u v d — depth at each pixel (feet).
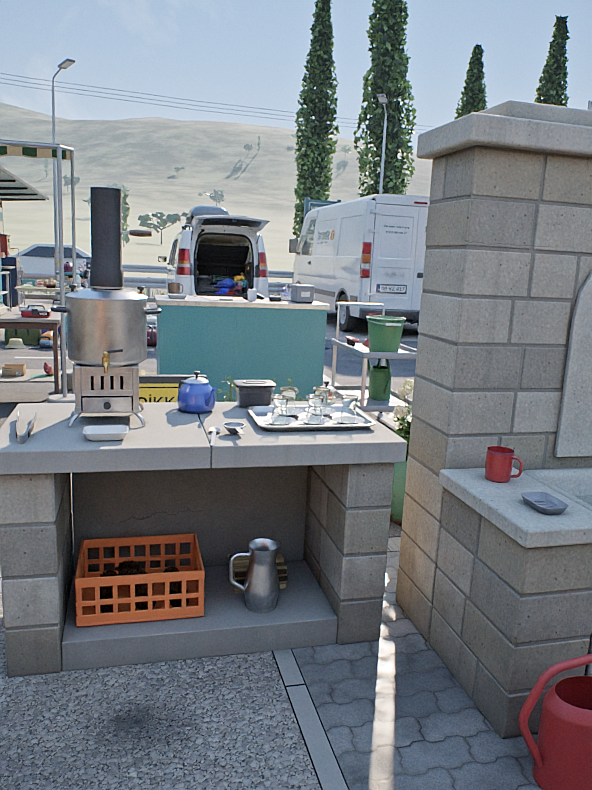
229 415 7.550
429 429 7.297
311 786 5.262
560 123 6.295
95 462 6.054
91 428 6.459
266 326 14.193
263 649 7.051
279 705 6.217
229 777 5.314
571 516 5.726
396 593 8.215
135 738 5.693
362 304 18.258
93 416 7.199
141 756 5.490
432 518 7.237
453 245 6.717
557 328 6.913
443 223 6.914
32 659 6.417
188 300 13.703
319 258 44.544
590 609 5.802
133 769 5.344
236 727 5.893
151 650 6.735
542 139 6.275
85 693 6.244
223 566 8.266
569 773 5.156
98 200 6.546
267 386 7.887
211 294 39.504
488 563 6.081
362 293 36.827
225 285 40.231
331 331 39.837
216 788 5.195
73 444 6.135
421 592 7.542
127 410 6.859
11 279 46.062
